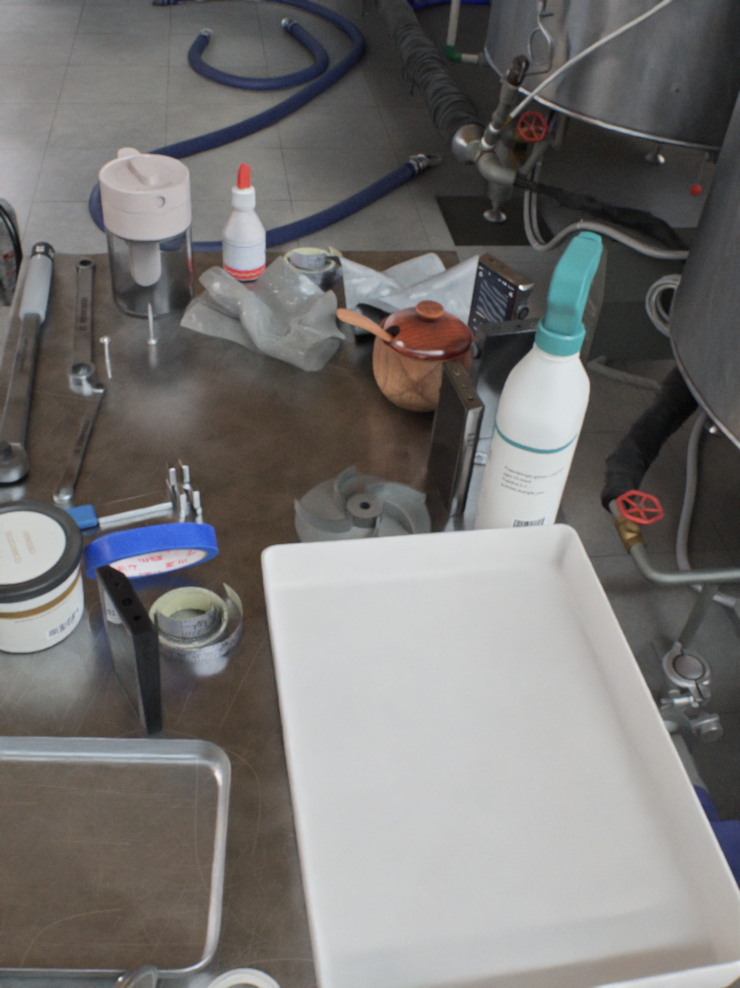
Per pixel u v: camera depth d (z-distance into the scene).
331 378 0.976
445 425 0.820
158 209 0.944
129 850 0.598
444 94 2.944
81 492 0.830
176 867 0.593
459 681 0.709
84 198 3.015
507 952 0.566
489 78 4.056
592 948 0.571
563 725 0.687
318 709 0.683
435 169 3.347
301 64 4.019
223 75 3.737
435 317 0.892
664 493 2.181
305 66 4.004
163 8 4.452
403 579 0.778
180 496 0.800
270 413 0.928
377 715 0.683
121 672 0.665
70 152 3.252
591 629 0.745
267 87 3.731
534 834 0.624
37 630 0.687
